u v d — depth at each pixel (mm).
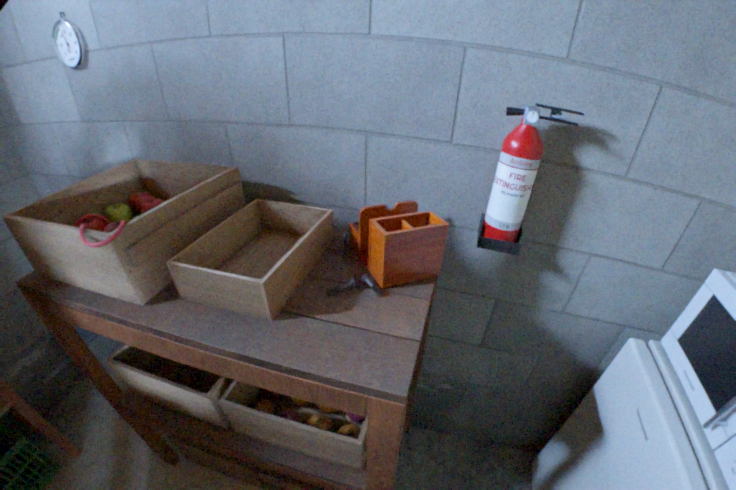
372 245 677
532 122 577
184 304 604
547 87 588
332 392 525
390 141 730
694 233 681
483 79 608
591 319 904
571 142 641
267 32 625
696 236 684
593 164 656
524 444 1382
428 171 755
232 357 538
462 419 1357
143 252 553
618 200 688
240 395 851
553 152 663
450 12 544
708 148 568
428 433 1456
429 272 727
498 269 876
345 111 706
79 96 795
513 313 956
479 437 1419
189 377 921
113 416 1336
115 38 673
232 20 617
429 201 802
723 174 587
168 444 1280
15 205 1017
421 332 599
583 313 898
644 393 706
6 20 663
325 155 783
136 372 806
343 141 752
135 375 820
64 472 1101
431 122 684
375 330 594
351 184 818
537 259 831
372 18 576
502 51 568
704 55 474
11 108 861
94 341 1503
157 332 553
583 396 1111
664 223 689
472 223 812
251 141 797
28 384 1177
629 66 526
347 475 815
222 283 556
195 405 828
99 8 627
